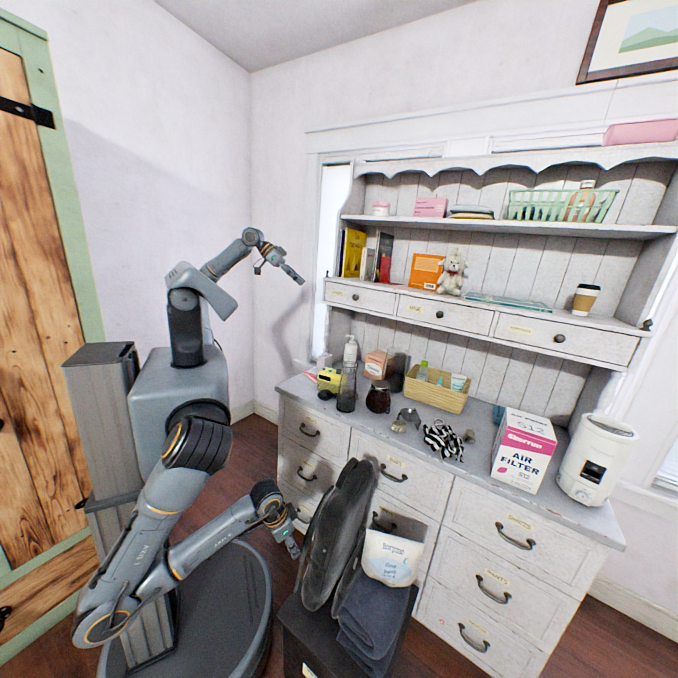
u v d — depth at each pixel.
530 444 0.757
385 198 1.339
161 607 0.776
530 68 1.058
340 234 1.278
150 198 1.449
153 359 0.666
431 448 0.892
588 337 0.822
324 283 1.284
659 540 1.174
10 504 0.860
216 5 1.256
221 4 1.248
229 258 0.997
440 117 1.232
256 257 2.067
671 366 1.024
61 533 0.994
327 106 1.516
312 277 1.825
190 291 0.592
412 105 1.297
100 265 1.342
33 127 0.720
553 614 0.810
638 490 1.140
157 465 0.503
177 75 1.419
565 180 0.988
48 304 0.823
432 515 0.956
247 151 1.848
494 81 1.122
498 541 0.850
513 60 1.078
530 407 1.210
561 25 0.991
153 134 1.394
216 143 1.665
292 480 1.334
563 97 1.015
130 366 0.587
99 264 1.338
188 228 1.647
